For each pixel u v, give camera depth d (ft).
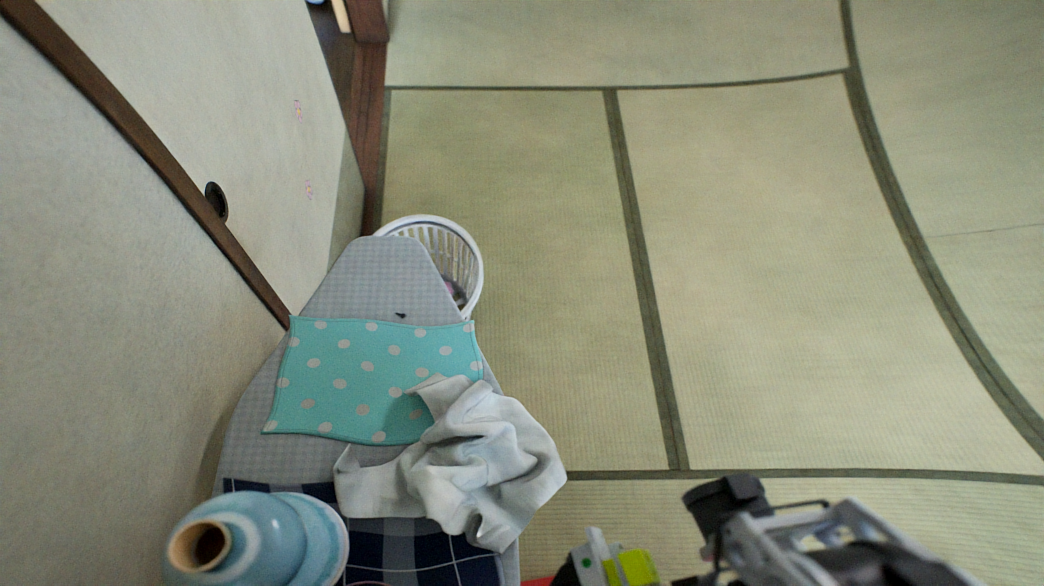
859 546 0.998
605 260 5.832
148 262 1.906
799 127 6.792
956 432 4.986
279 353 2.344
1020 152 6.451
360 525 2.014
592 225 6.054
